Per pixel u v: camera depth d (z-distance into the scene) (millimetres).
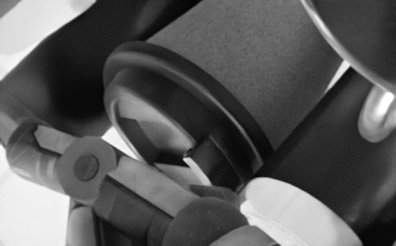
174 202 204
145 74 353
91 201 213
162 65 344
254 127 341
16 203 504
